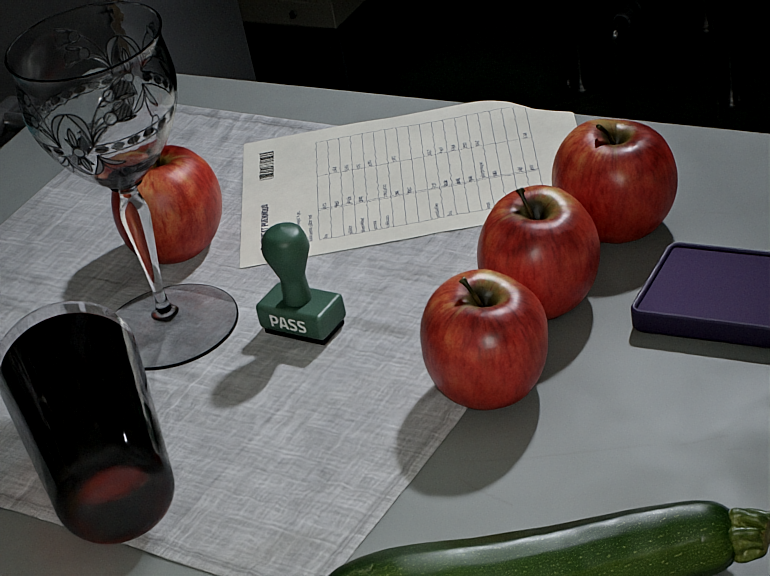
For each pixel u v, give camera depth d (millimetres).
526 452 877
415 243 1032
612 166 950
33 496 929
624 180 950
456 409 911
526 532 773
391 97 1168
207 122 1192
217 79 1237
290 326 976
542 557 759
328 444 912
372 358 958
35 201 1160
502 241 918
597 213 963
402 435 905
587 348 929
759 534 765
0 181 1192
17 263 1106
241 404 952
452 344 870
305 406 939
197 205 1035
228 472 911
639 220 963
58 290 1073
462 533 843
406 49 3087
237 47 2445
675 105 2803
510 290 881
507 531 838
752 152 1033
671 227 994
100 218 1127
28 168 1197
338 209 1076
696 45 2928
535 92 2921
